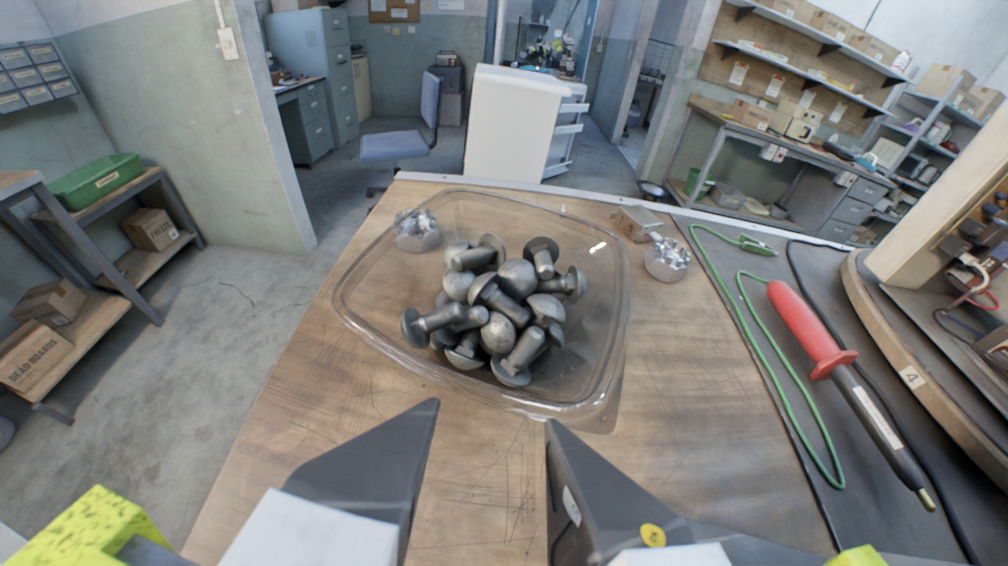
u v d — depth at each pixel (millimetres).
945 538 114
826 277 375
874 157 1722
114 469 651
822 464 170
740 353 260
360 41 3031
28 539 428
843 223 2015
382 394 208
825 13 1341
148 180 1112
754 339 269
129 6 690
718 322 290
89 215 853
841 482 155
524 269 222
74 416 722
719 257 376
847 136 1998
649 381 234
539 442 194
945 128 1499
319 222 1845
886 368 243
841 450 177
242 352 1103
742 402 219
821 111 1902
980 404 156
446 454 182
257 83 975
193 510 648
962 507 126
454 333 217
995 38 1121
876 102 1726
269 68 2032
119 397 828
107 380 861
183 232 1449
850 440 182
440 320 198
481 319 199
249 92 976
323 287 279
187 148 1136
